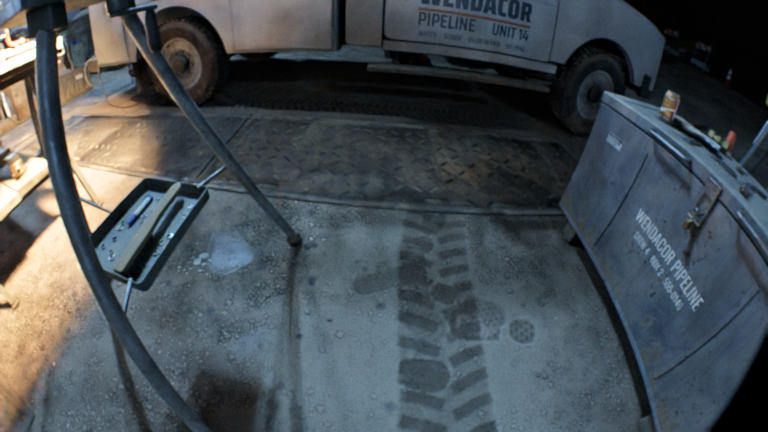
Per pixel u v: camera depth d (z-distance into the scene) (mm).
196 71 2129
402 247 1030
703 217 289
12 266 663
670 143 446
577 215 911
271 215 885
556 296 753
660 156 490
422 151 1649
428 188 1340
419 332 723
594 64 1588
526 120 2153
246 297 825
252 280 886
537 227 1073
